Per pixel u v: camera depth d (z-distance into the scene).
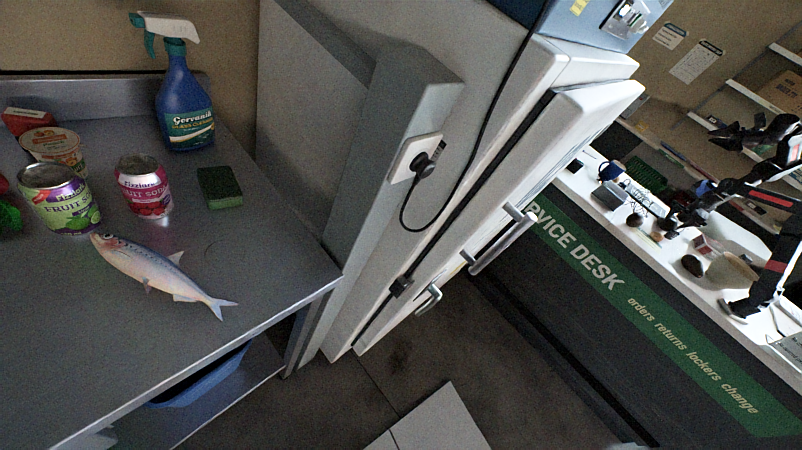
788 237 1.048
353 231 0.572
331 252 0.664
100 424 0.376
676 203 1.339
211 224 0.584
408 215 0.604
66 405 0.365
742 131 1.173
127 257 0.458
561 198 1.387
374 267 0.760
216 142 0.718
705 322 1.192
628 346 1.429
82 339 0.408
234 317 0.497
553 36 0.417
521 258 1.642
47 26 0.524
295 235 0.642
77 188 0.432
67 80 0.557
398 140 0.411
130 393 0.393
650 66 2.859
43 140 0.479
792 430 1.131
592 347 1.554
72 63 0.579
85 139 0.592
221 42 0.724
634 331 1.386
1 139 0.530
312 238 0.654
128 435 0.824
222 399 0.949
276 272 0.574
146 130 0.662
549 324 1.677
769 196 1.104
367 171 0.479
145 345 0.430
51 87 0.549
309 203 0.867
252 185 0.680
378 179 0.468
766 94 2.301
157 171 0.488
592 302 1.468
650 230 1.367
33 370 0.373
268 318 0.517
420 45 0.450
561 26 0.407
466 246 0.679
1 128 0.542
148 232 0.529
